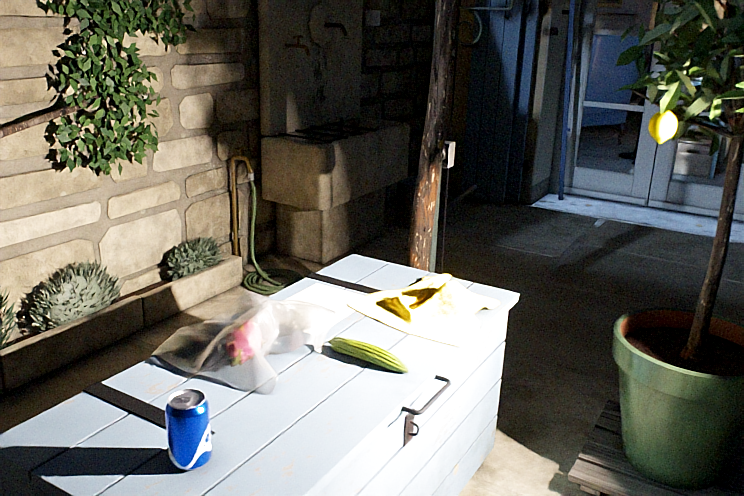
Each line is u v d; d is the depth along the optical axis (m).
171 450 1.072
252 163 3.272
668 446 1.725
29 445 1.133
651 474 1.794
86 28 2.400
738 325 1.861
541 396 2.324
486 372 1.763
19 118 2.246
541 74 4.323
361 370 1.405
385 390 1.330
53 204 2.425
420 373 1.395
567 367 2.526
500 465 1.966
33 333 2.421
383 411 1.261
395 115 4.374
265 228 3.484
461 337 1.549
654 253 3.748
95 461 1.100
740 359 1.775
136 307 2.640
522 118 4.384
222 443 1.155
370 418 1.238
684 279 3.394
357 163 3.349
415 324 1.595
